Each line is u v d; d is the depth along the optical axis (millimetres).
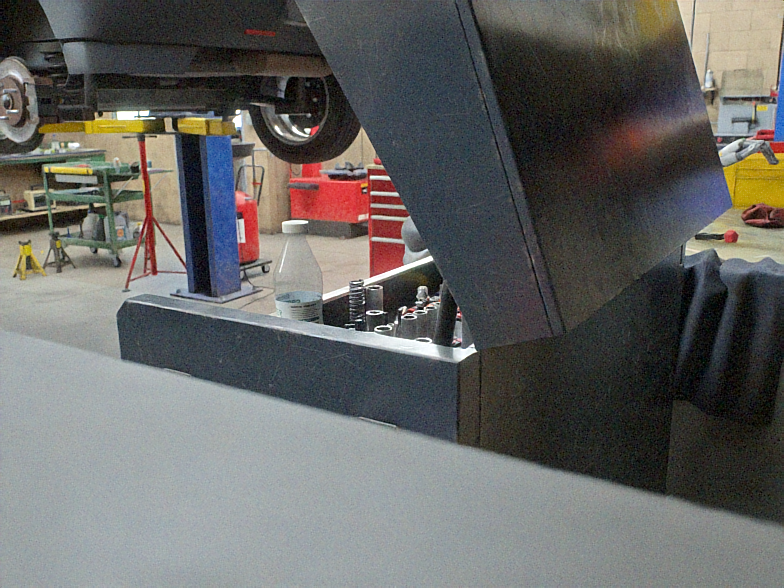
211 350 769
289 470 183
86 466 177
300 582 130
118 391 244
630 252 767
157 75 3013
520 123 604
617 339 1037
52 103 2429
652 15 1082
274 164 7769
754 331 1646
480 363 651
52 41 2716
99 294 5462
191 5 2254
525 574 139
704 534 162
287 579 131
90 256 6877
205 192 5089
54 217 8977
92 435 199
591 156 730
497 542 151
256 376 742
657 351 1274
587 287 649
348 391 681
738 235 1969
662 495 1471
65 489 163
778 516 1715
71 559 133
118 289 5604
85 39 2172
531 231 588
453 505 168
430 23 596
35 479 168
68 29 2168
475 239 616
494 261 611
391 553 143
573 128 705
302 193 7746
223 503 161
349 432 217
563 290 604
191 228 5344
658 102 1001
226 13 2351
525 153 600
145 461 183
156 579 128
